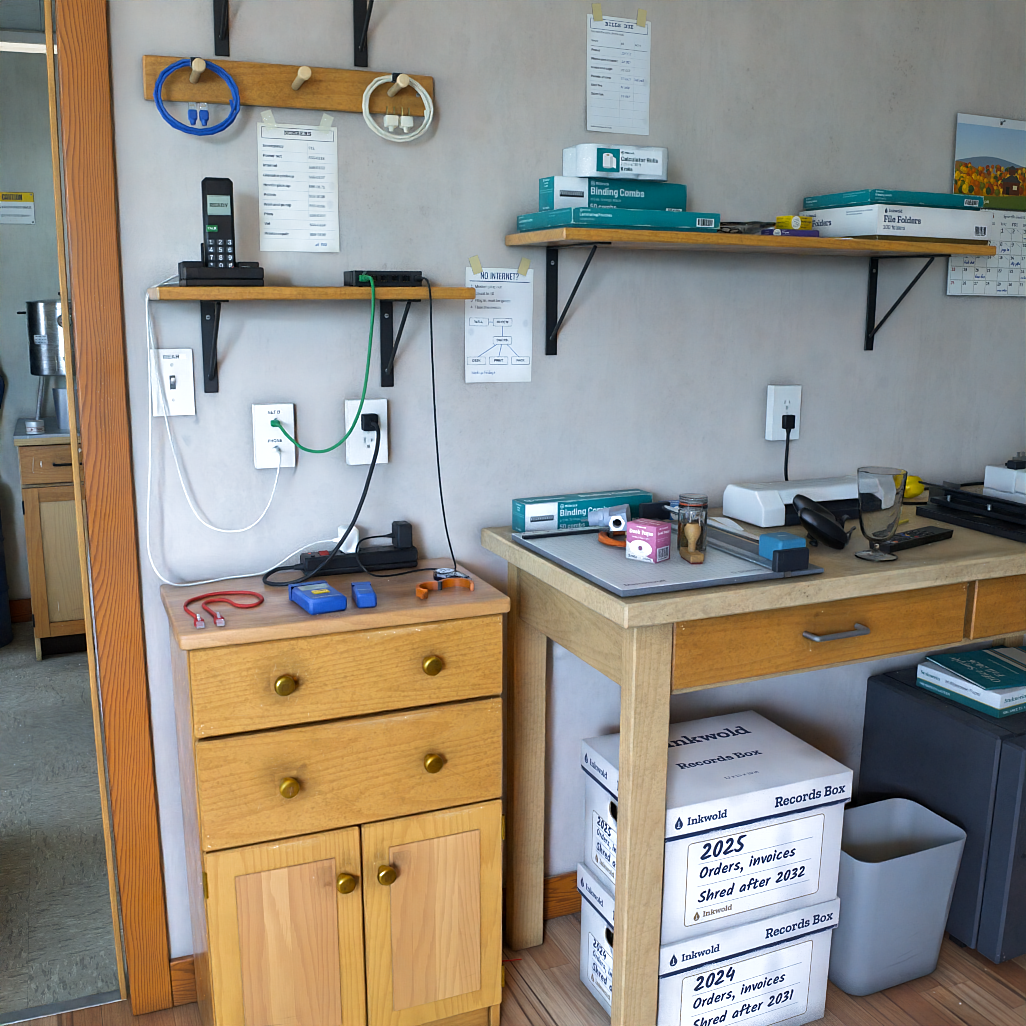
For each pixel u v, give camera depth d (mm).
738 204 2200
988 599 1926
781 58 2176
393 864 1783
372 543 2021
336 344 1923
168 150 1749
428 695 1753
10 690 3661
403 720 1744
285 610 1704
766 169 2211
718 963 1859
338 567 1919
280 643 1637
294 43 1796
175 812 1965
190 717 1631
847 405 2410
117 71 1696
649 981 1773
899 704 2323
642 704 1659
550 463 2138
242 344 1857
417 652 1731
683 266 2175
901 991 2071
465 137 1945
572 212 1791
